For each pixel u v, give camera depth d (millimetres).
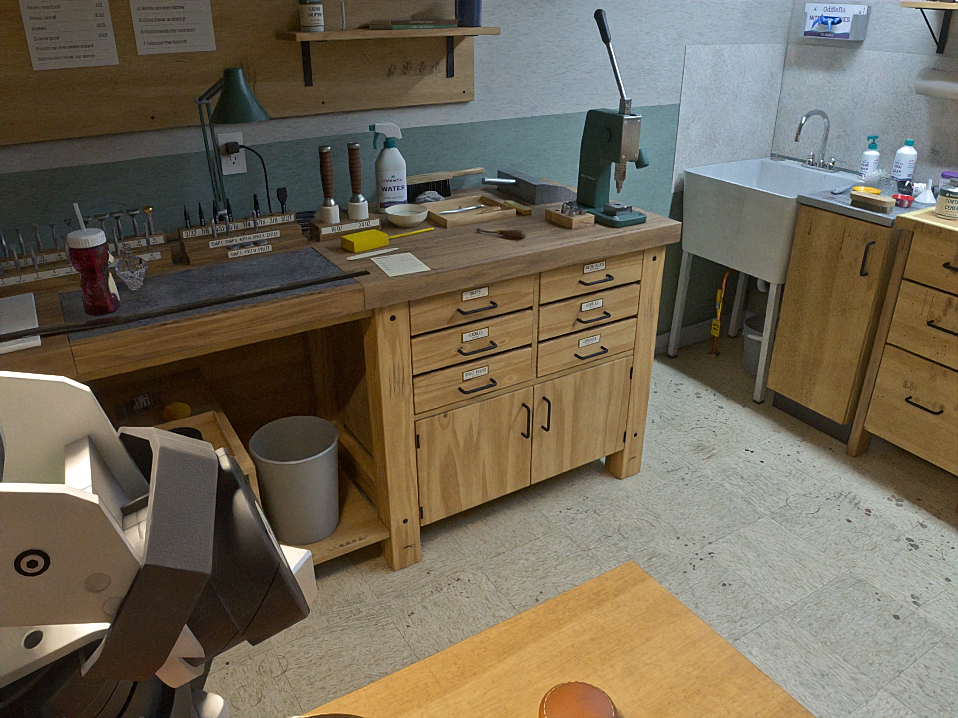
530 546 2209
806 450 2668
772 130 3232
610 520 2317
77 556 184
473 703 677
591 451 2366
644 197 2977
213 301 1574
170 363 2152
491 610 1975
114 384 2086
